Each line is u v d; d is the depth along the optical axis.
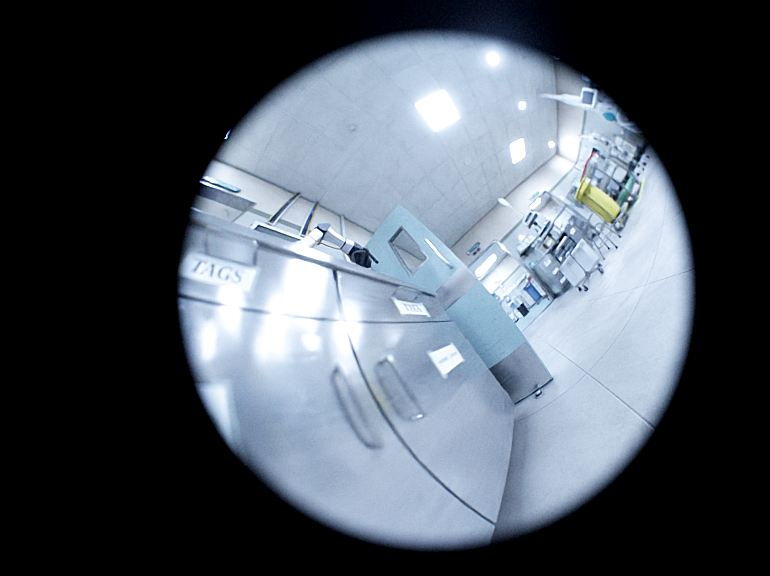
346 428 0.093
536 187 2.812
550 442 0.166
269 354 0.075
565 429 0.168
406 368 0.262
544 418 0.298
